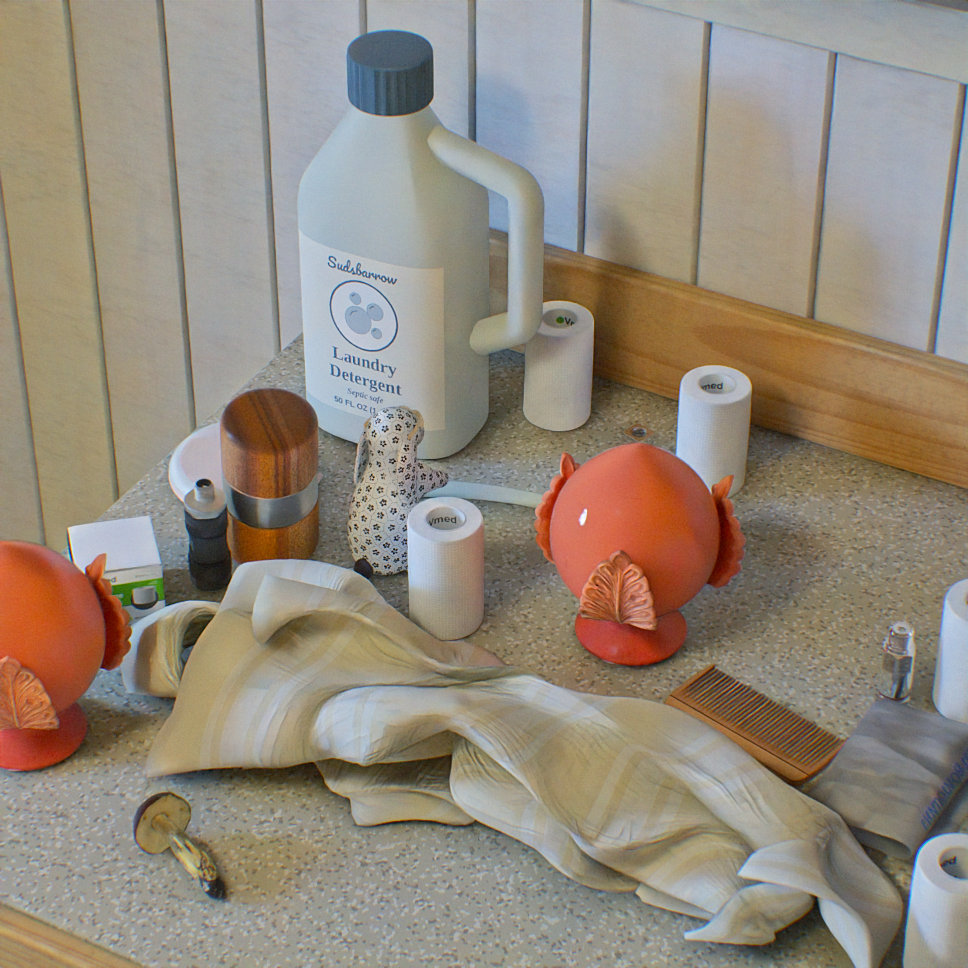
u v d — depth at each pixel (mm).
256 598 1399
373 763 1376
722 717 1478
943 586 1580
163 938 1351
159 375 2003
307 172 1613
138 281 1959
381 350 1640
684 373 1720
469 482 1650
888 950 1341
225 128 1833
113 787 1442
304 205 1614
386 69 1543
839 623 1552
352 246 1605
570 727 1386
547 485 1664
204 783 1444
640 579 1451
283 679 1400
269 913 1365
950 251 1589
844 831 1359
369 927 1356
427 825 1417
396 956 1340
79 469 2110
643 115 1649
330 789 1424
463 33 1685
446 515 1526
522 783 1373
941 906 1278
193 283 1931
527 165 1717
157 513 1642
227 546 1565
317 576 1516
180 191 1887
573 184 1706
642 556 1452
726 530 1504
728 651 1532
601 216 1709
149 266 1945
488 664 1450
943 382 1621
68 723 1462
